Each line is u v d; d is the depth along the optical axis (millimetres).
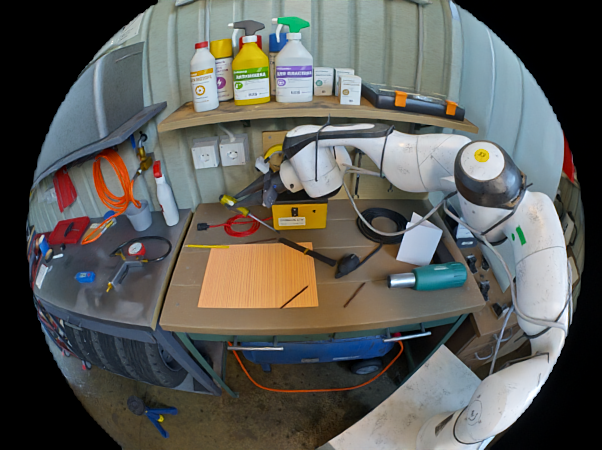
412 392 516
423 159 418
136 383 1203
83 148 494
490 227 329
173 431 1018
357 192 983
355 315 665
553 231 224
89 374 1126
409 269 776
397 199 1047
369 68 713
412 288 704
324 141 527
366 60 693
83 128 456
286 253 822
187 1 442
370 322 649
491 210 305
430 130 861
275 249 834
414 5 515
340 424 1137
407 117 599
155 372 915
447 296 695
